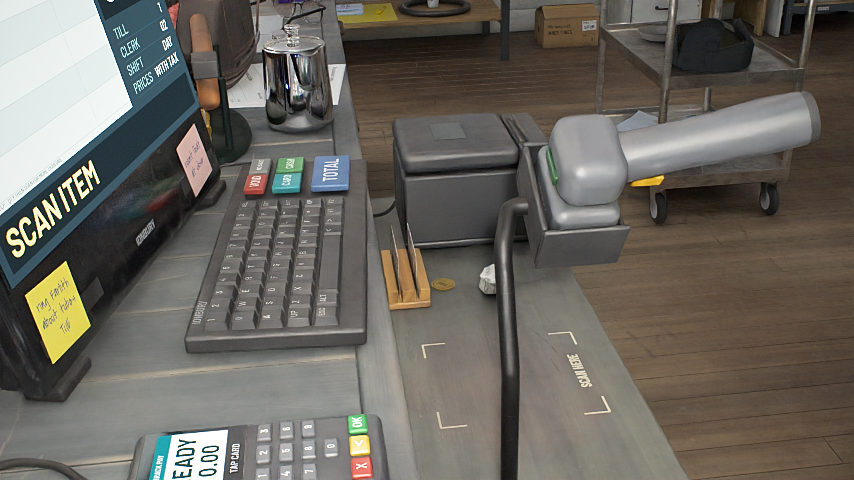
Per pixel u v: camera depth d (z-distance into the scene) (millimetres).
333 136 1219
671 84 2723
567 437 837
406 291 1036
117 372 737
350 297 796
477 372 932
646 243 2841
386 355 748
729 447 1977
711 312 2470
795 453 1954
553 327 1003
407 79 4453
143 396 707
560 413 868
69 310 725
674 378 2207
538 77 4424
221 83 1104
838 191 3148
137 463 596
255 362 745
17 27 710
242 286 804
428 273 1120
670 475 788
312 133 1224
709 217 2993
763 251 2773
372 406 688
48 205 716
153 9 944
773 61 2903
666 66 2702
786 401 2115
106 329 796
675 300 2531
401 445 647
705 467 1923
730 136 579
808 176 3270
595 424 852
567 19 4825
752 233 2882
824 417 2060
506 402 637
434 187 1131
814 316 2438
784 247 2793
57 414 690
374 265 887
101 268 780
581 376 920
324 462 592
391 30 5133
